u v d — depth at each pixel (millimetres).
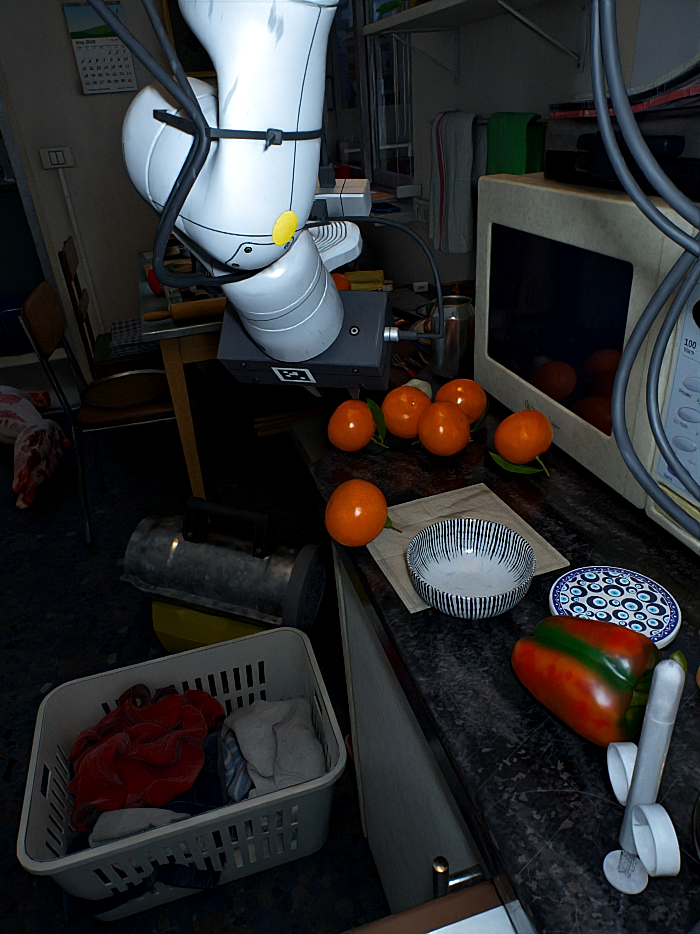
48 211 2824
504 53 1342
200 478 2156
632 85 1012
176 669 1433
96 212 2876
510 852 379
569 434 731
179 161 320
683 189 562
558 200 665
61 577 2138
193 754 1350
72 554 2246
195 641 1697
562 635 437
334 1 290
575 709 406
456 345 964
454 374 986
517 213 744
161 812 1213
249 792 1257
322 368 529
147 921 1210
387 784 830
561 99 1195
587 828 388
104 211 2883
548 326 758
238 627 1661
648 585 554
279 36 281
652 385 253
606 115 235
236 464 2727
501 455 744
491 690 481
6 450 3005
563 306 721
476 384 829
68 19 2548
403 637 534
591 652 416
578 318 699
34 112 2656
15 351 4308
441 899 410
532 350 803
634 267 578
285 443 2863
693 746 430
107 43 2615
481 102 1466
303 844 1263
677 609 527
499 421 864
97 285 3009
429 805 631
